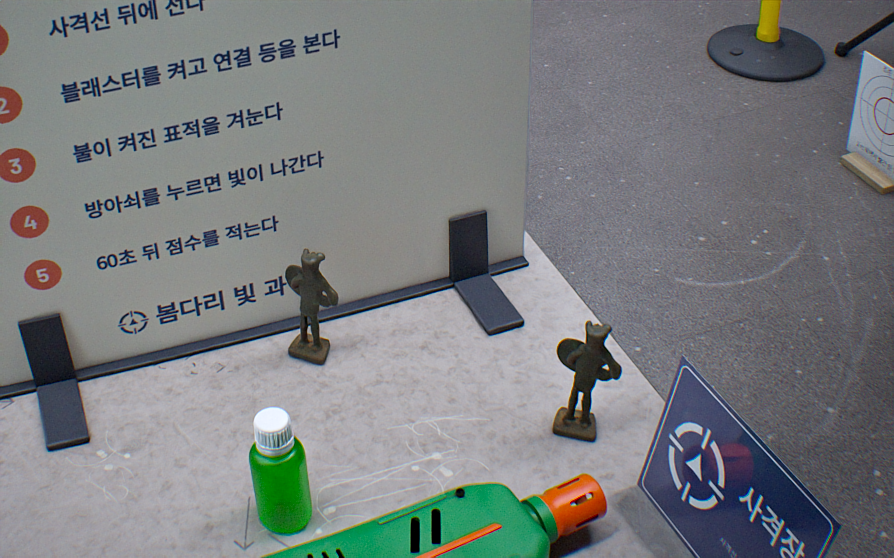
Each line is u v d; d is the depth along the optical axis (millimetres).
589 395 677
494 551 558
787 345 1741
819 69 2582
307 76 723
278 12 695
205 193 737
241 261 772
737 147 2304
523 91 788
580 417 695
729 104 2469
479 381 743
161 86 691
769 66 2573
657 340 1786
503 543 562
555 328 787
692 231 2050
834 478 1473
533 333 784
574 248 2033
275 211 762
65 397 739
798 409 1607
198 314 780
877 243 1961
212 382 757
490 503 588
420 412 720
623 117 2449
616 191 2191
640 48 2747
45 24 647
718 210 2104
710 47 2693
